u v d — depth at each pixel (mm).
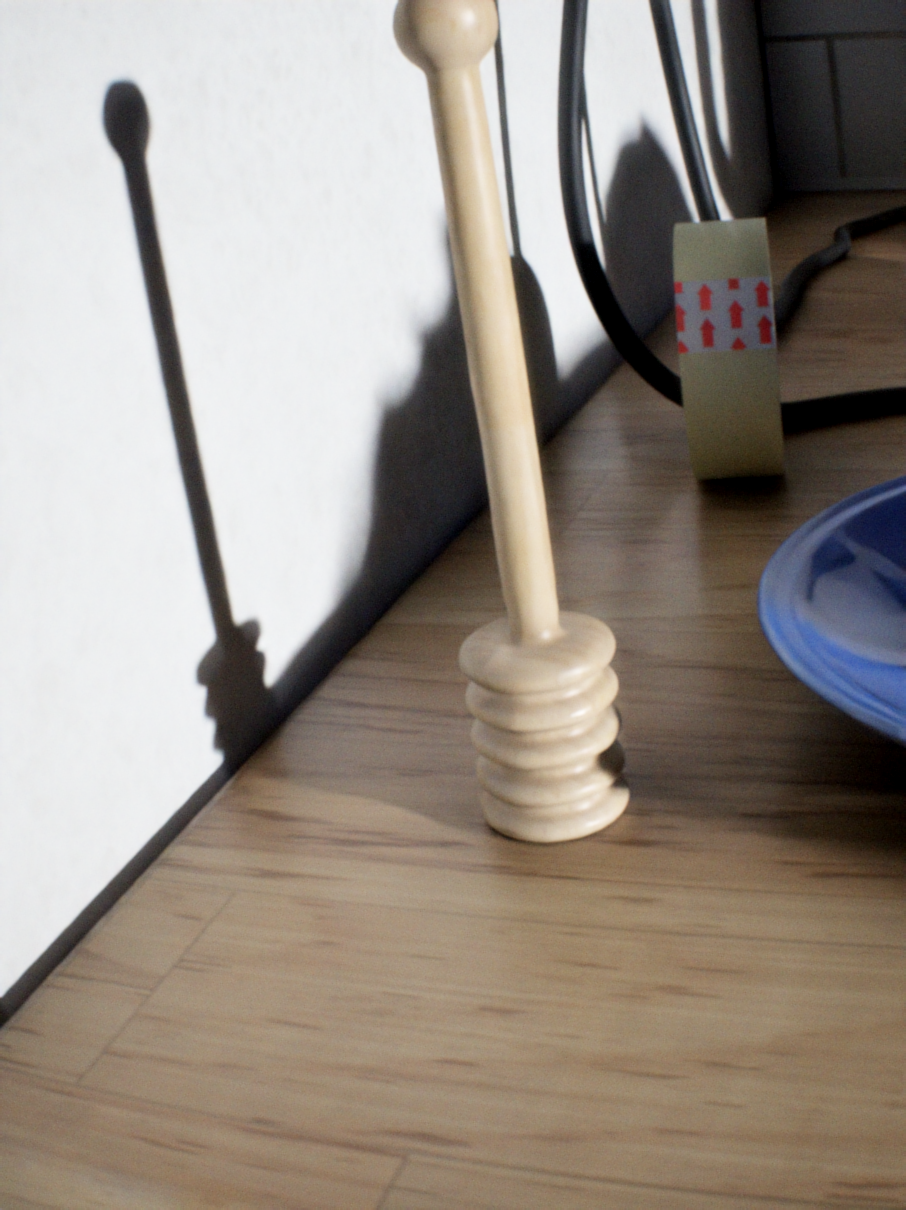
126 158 204
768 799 201
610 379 409
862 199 654
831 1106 144
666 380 348
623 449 350
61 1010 176
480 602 277
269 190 244
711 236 297
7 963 184
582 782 196
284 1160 148
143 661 214
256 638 245
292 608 256
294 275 253
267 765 229
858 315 446
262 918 191
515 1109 151
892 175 675
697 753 215
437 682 249
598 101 421
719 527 296
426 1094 155
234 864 204
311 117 256
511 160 353
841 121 673
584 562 289
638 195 463
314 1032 167
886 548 235
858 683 190
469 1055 160
